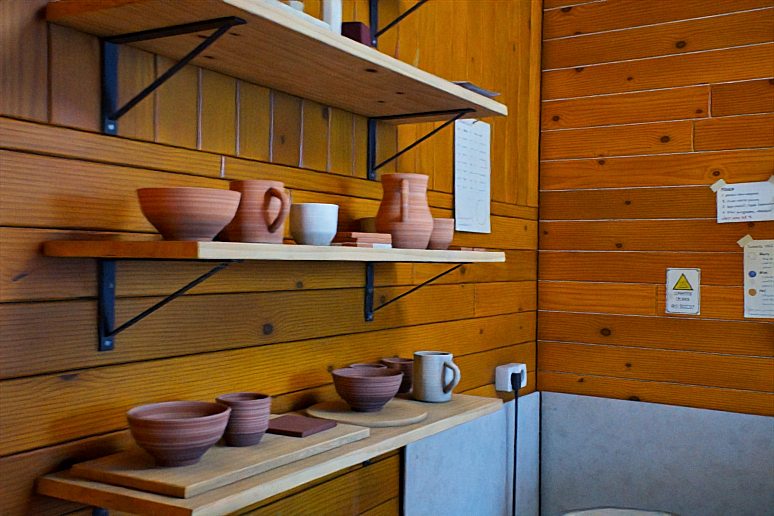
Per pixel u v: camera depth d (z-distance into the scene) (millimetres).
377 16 1746
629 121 2444
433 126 1982
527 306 2517
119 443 1180
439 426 1442
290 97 1504
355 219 1692
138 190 1039
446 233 1666
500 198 2332
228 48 1181
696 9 2355
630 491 2413
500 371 2306
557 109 2559
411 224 1501
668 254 2382
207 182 1322
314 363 1575
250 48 1179
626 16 2455
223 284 1356
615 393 2457
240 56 1227
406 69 1329
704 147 2337
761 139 2263
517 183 2439
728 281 2300
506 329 2379
